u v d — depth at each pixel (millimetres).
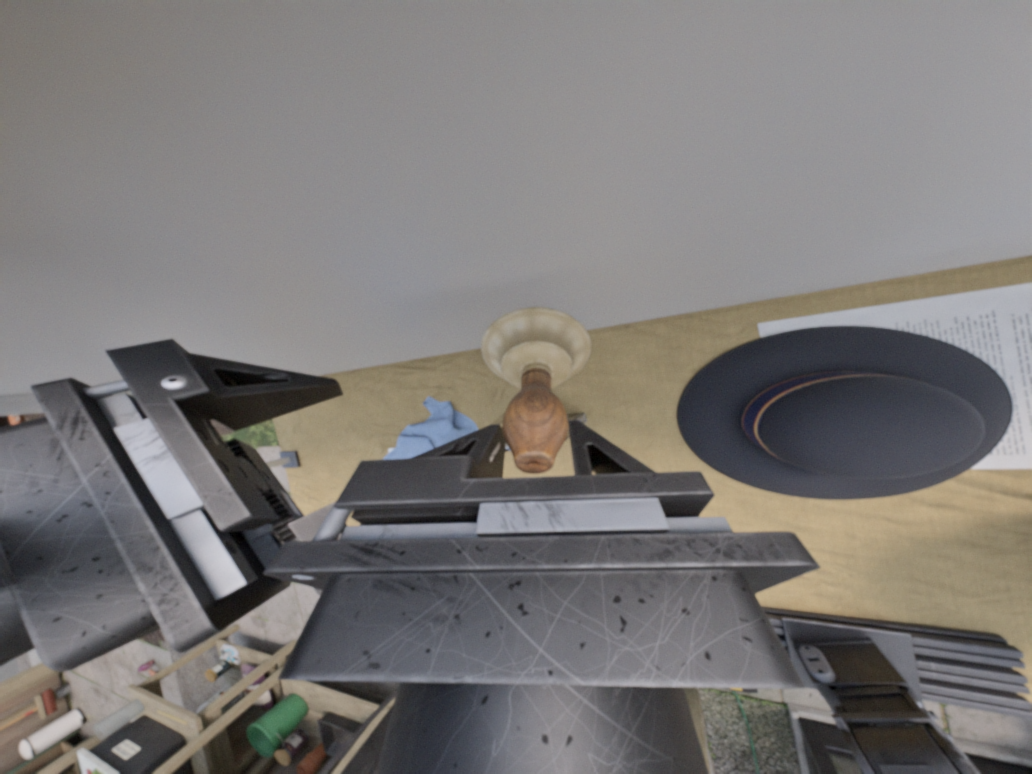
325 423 807
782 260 268
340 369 716
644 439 542
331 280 193
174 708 1704
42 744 3426
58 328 220
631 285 290
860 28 76
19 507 78
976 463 399
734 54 79
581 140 102
